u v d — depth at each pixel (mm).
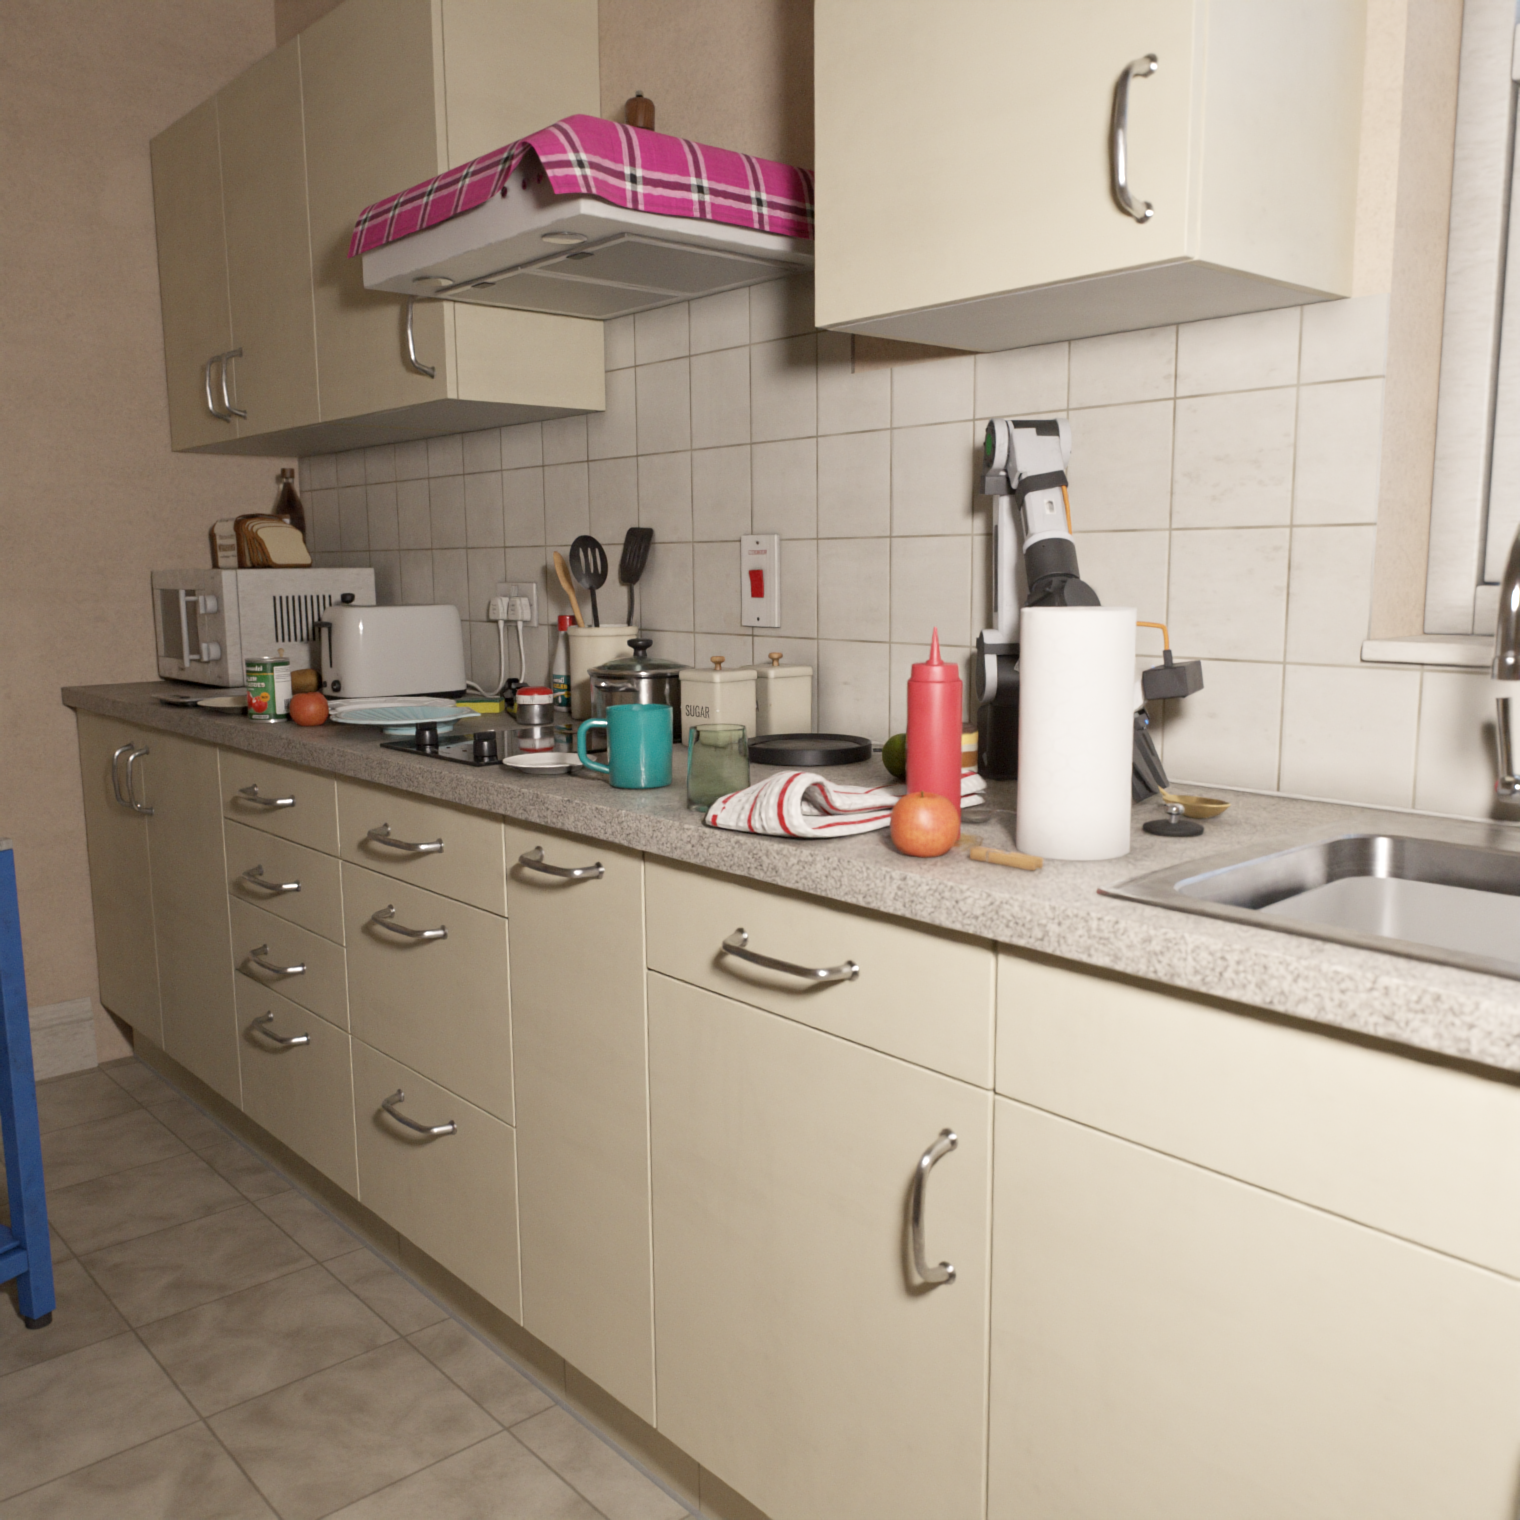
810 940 1338
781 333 2096
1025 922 1105
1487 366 1475
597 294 2158
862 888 1241
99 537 3174
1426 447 1515
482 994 1848
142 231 3164
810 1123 1367
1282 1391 1002
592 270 1981
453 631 2772
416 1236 2086
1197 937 988
